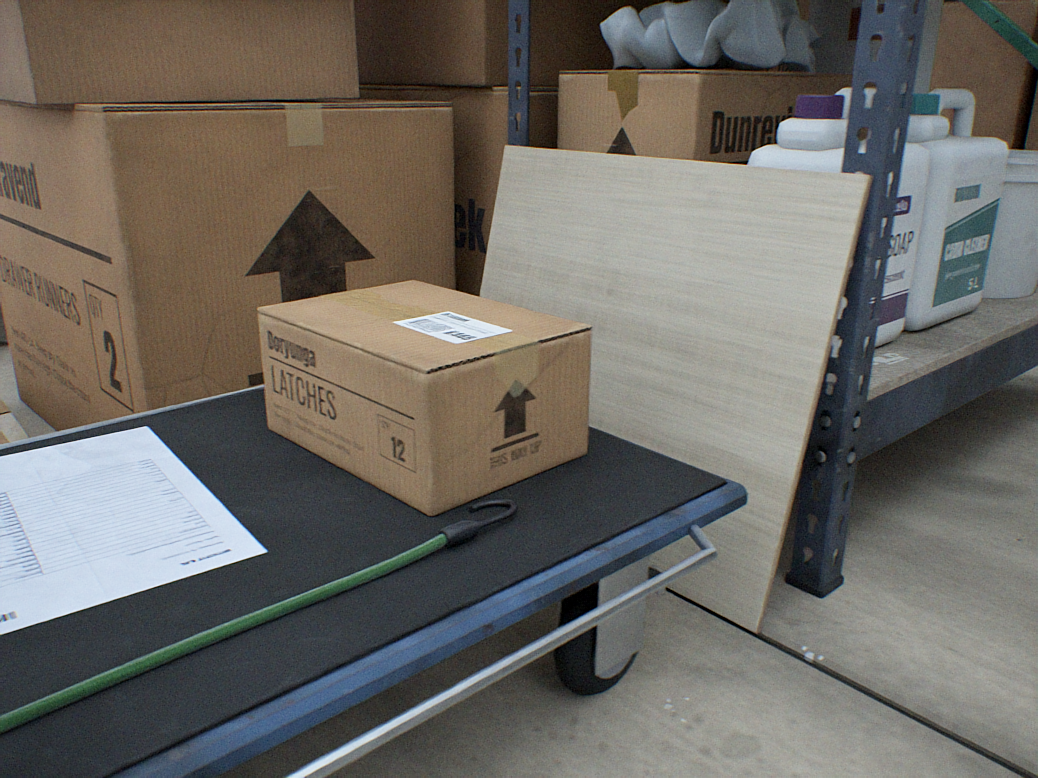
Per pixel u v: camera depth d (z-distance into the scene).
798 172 0.818
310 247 1.097
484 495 0.703
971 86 2.360
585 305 1.011
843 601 0.908
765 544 0.842
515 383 0.696
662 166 0.931
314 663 0.500
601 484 0.727
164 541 0.631
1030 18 2.223
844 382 0.840
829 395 0.855
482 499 0.699
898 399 0.927
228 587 0.574
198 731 0.449
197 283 1.009
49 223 1.119
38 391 1.358
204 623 0.536
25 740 0.440
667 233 0.926
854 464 0.886
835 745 0.709
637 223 0.956
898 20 0.731
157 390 1.006
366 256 1.154
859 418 0.862
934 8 1.310
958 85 2.384
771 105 1.060
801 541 0.916
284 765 0.684
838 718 0.739
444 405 0.647
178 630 0.529
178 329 1.006
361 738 0.462
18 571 0.591
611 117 1.061
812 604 0.902
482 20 1.177
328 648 0.513
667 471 0.752
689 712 0.745
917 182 0.947
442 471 0.663
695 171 0.901
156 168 0.943
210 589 0.572
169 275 0.983
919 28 0.750
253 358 1.082
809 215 0.810
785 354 0.827
